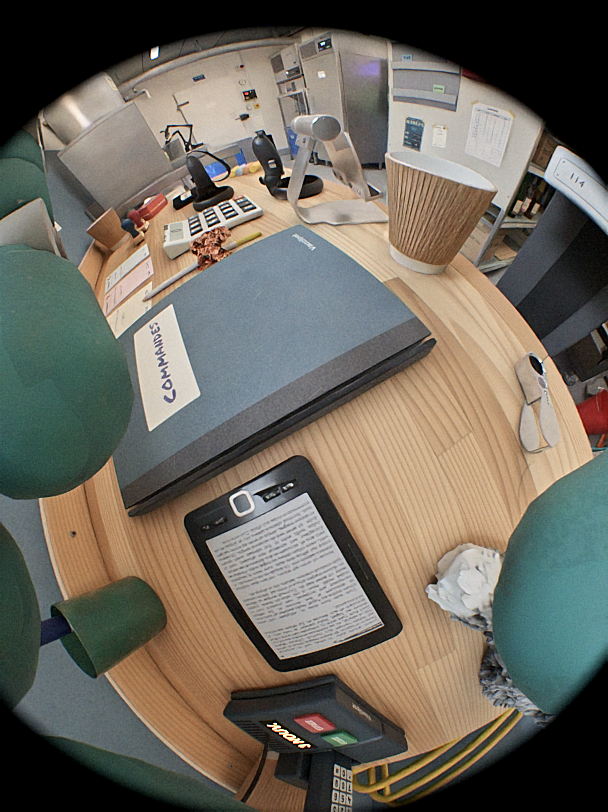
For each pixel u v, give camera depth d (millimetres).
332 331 144
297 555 132
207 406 151
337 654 103
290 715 70
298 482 141
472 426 130
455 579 83
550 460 102
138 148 222
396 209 117
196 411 153
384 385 151
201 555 142
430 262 146
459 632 91
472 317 146
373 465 141
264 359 150
